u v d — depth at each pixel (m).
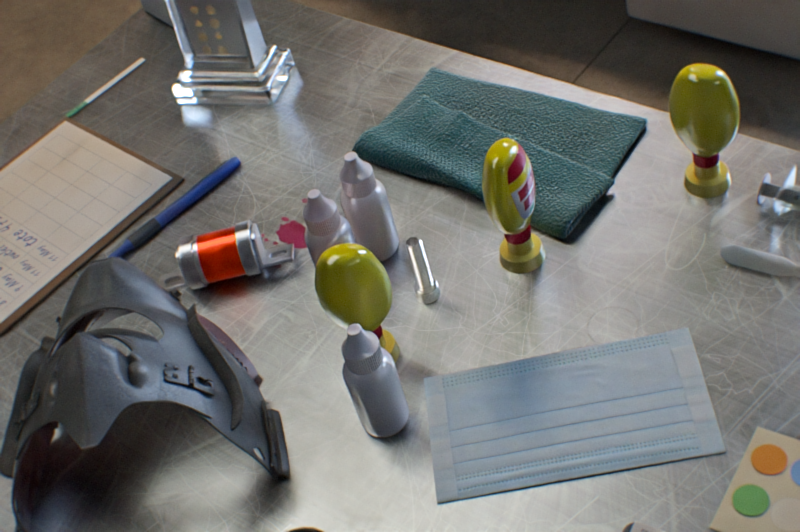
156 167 1.042
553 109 0.986
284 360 0.872
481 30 2.433
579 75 2.285
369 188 0.873
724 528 0.716
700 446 0.755
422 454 0.794
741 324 0.813
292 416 0.837
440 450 0.791
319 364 0.863
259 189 1.001
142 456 0.839
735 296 0.830
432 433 0.801
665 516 0.730
